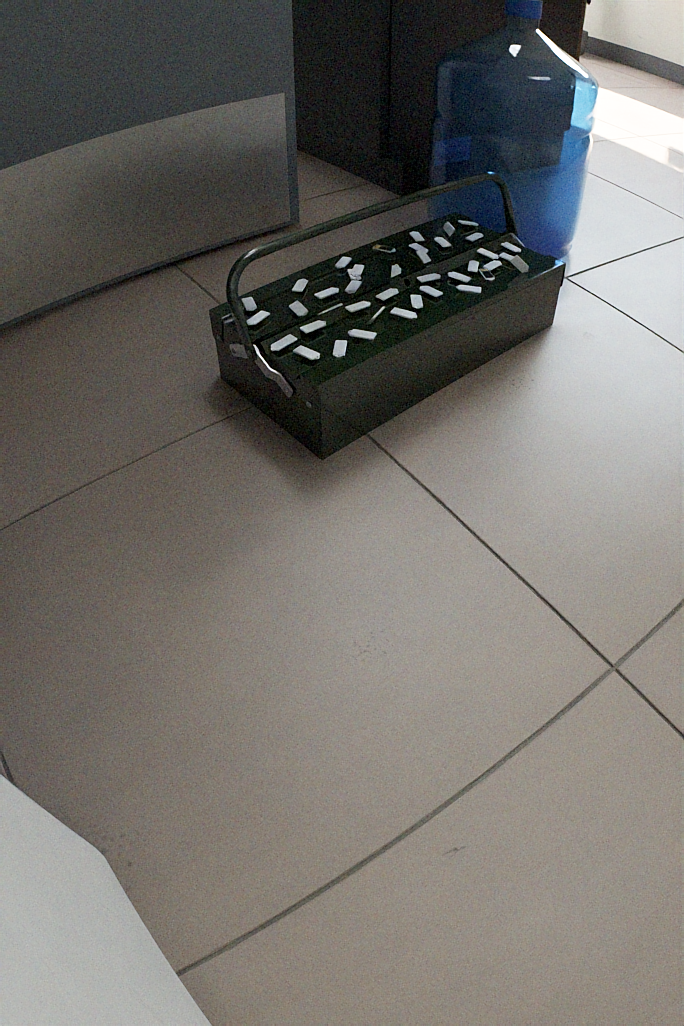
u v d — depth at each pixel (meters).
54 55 0.688
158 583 0.634
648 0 2.282
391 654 0.586
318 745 0.530
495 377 0.842
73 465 0.740
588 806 0.488
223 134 0.921
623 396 0.823
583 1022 0.370
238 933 0.425
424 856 0.468
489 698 0.557
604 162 1.451
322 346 0.716
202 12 0.757
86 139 0.805
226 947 0.419
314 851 0.471
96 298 0.987
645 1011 0.369
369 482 0.721
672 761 0.509
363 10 0.937
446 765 0.518
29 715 0.537
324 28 1.039
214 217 1.017
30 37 0.650
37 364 0.875
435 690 0.563
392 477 0.726
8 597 0.619
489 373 0.847
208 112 0.881
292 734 0.536
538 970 0.402
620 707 0.546
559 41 1.143
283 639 0.596
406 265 0.834
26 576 0.637
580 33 1.154
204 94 0.857
